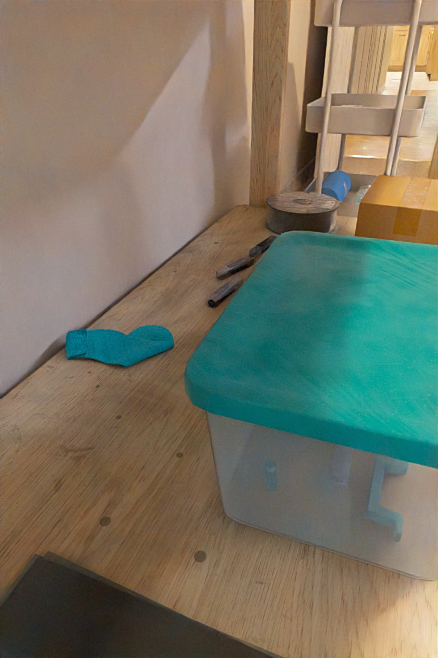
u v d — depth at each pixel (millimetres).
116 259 955
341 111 1434
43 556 478
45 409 668
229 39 1254
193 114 1145
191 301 937
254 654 397
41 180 720
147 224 1043
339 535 493
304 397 377
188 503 530
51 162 732
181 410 662
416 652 399
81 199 816
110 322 871
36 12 649
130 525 507
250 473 565
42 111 694
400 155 2957
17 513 522
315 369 413
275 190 1408
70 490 547
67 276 822
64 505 530
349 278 567
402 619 421
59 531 502
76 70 743
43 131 704
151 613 426
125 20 833
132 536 496
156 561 471
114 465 579
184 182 1172
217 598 439
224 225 1314
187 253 1146
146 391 699
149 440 614
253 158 1385
